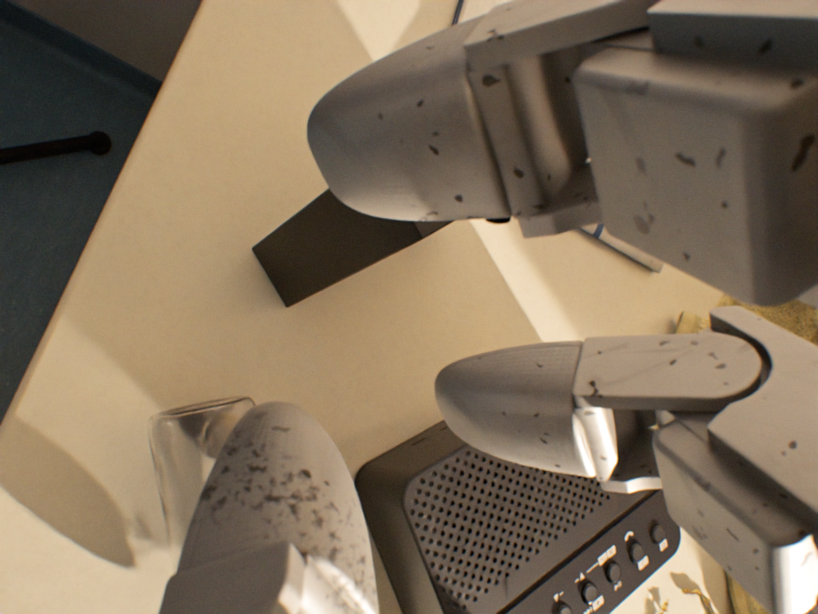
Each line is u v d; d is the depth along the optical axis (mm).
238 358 260
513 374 112
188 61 261
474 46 68
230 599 58
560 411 104
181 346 249
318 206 218
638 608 358
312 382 275
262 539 65
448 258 317
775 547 76
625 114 56
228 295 260
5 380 846
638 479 111
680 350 99
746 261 52
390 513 251
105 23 827
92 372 233
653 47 57
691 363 97
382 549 274
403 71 78
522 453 115
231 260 262
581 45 67
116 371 237
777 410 85
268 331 267
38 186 888
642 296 386
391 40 313
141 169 248
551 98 79
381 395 291
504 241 336
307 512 69
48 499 222
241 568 61
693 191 53
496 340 327
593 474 112
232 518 68
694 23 51
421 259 309
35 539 219
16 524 216
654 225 61
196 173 259
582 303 360
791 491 76
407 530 243
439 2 330
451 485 250
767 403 86
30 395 222
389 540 263
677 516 99
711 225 53
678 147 52
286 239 243
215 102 265
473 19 79
